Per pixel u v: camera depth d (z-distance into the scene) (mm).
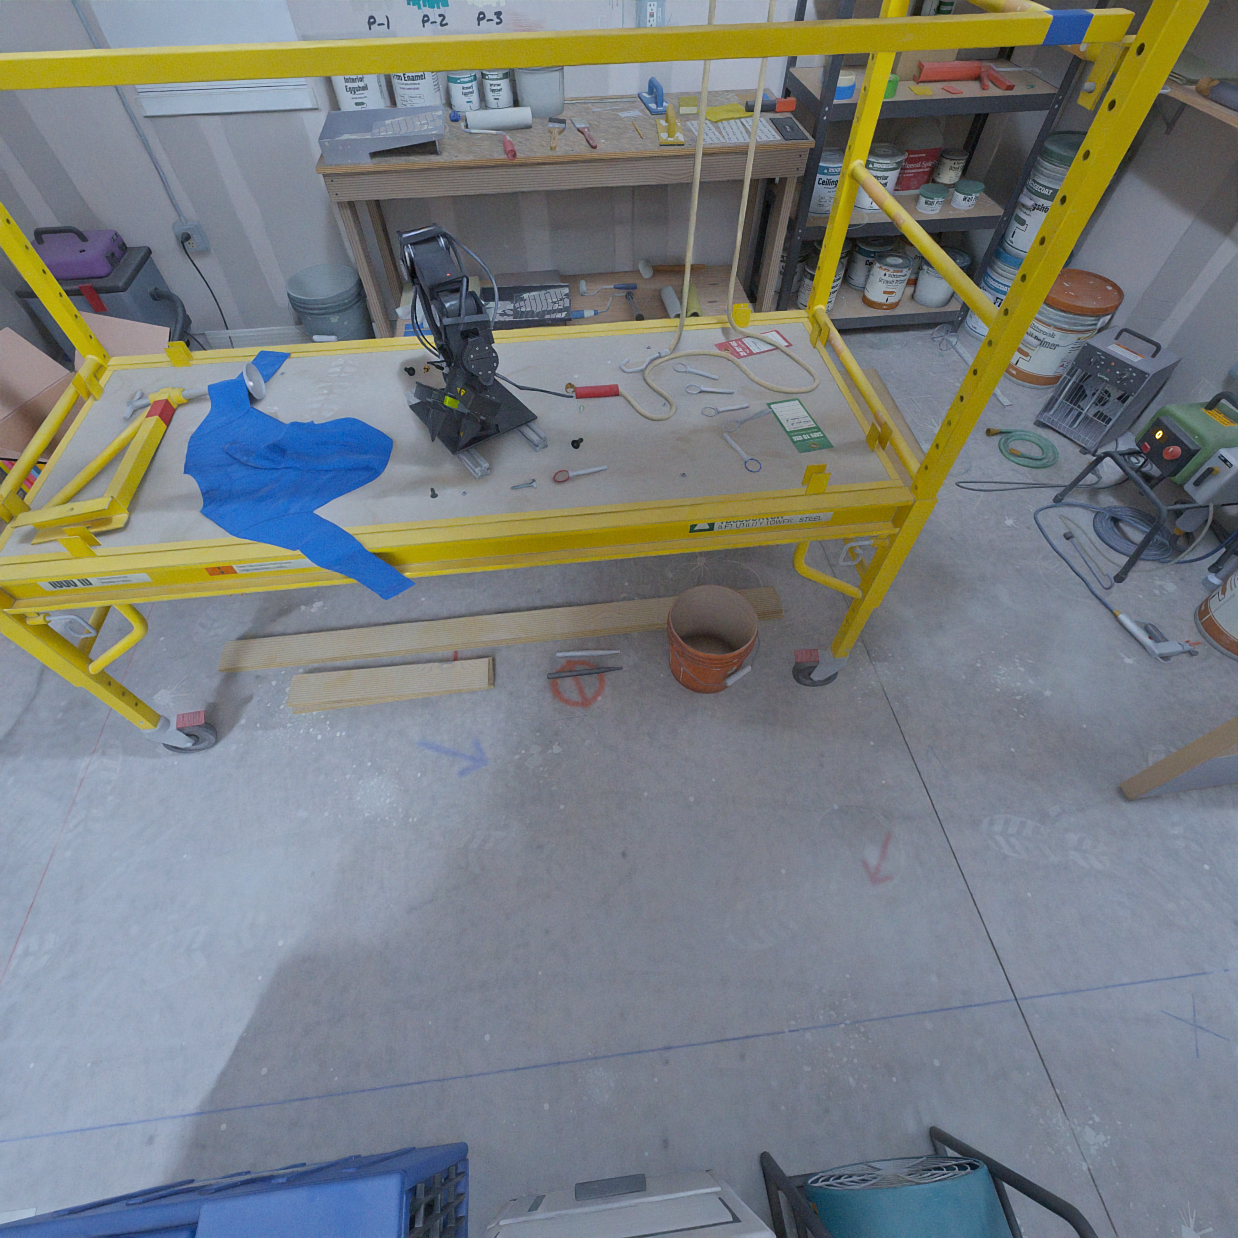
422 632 1945
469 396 1131
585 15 2292
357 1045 1347
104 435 1385
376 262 2881
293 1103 1289
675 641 1706
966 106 2261
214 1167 1231
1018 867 1552
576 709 1823
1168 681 1861
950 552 2173
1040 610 2021
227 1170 1228
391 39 668
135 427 1355
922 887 1526
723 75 2476
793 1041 1344
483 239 2855
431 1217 957
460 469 1307
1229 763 1477
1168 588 2069
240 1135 1260
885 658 1918
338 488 1270
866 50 709
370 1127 1265
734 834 1606
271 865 1570
